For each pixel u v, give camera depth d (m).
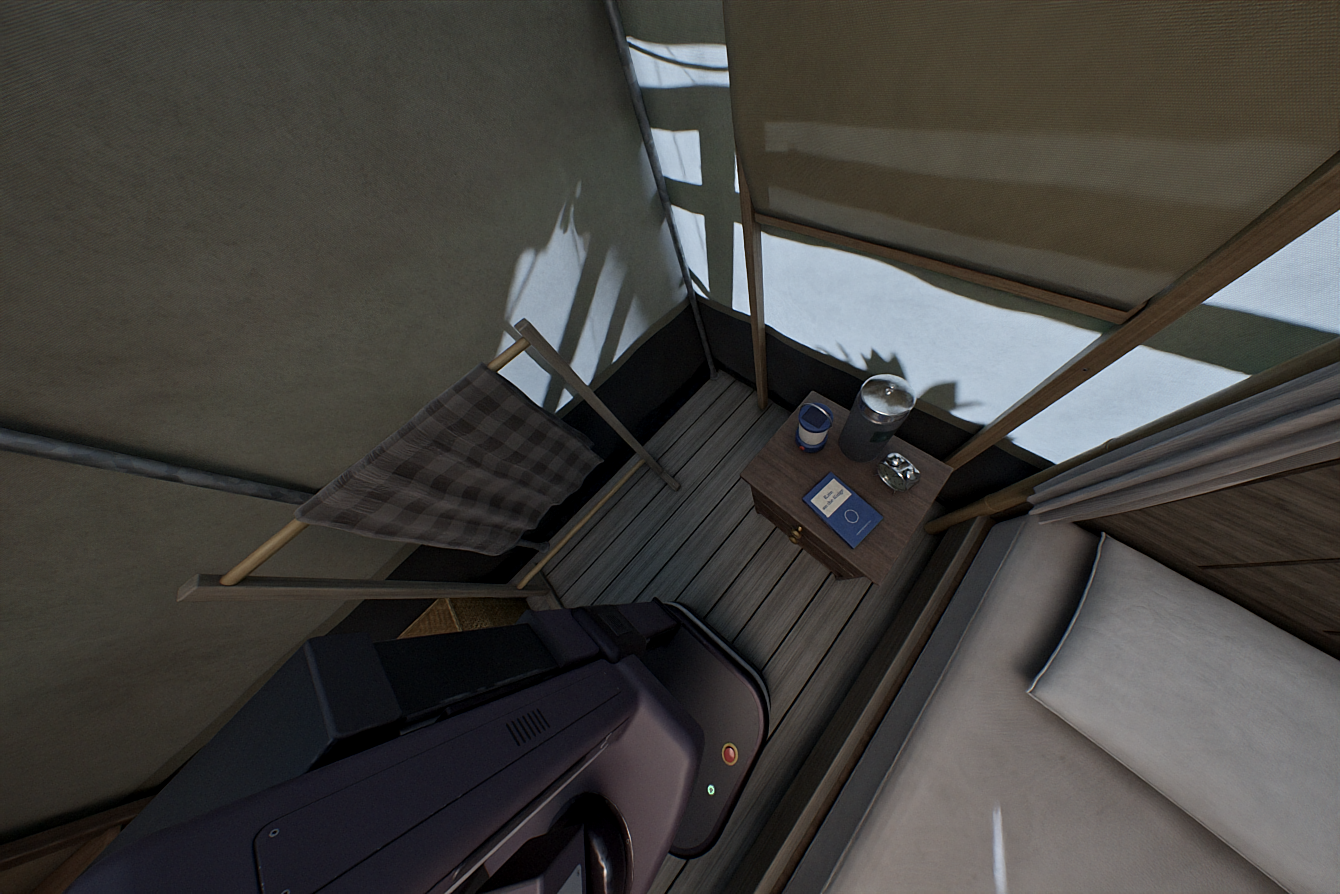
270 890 0.152
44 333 0.441
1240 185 0.308
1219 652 0.481
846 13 0.395
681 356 1.578
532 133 0.711
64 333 0.451
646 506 1.560
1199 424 0.408
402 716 0.266
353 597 0.750
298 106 0.491
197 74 0.424
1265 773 0.419
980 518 0.929
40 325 0.436
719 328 1.467
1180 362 0.486
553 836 0.400
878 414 0.659
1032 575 0.678
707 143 0.799
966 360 0.730
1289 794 0.407
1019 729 0.572
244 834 0.161
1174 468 0.413
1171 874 0.465
